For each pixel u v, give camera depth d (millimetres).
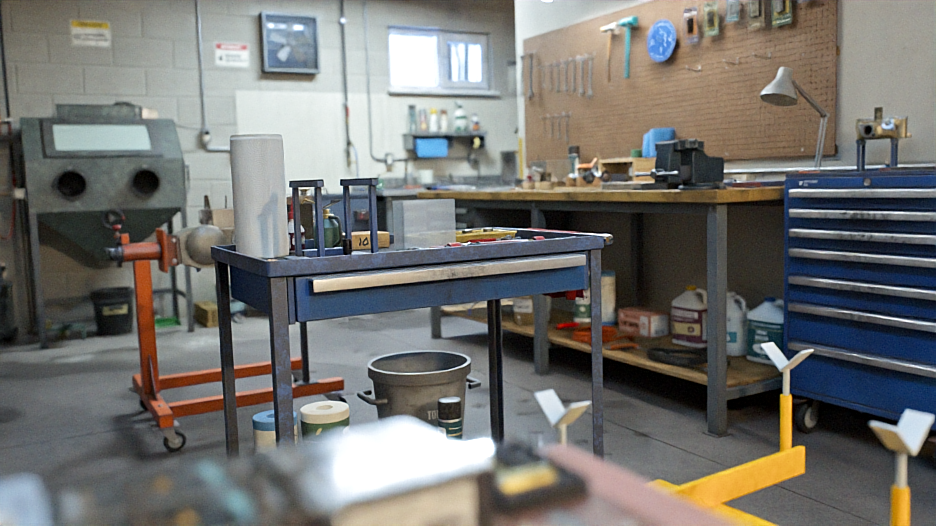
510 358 4312
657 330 3858
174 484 433
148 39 5758
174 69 5859
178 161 5277
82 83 5570
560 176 3921
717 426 2933
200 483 433
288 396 1543
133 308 5832
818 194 2732
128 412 3498
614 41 4311
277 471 447
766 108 3483
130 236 5287
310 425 1957
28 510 373
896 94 2993
